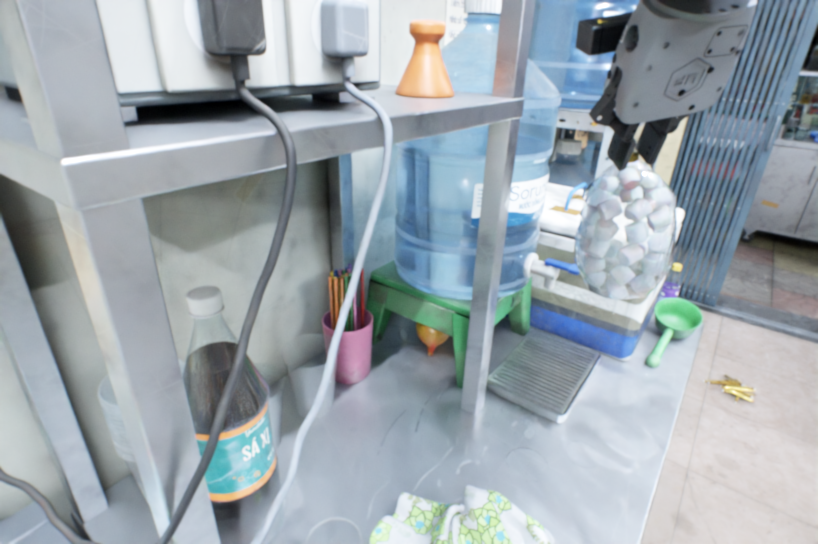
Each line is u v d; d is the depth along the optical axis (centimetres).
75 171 21.0
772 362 230.3
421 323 85.2
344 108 40.7
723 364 227.2
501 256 66.4
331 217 81.7
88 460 55.7
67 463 53.8
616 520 60.6
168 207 58.8
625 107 42.0
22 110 33.2
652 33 37.2
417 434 72.8
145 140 24.9
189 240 62.4
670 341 99.3
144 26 26.6
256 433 48.2
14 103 36.4
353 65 36.7
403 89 52.5
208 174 26.2
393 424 74.5
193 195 61.0
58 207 23.1
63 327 52.8
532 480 65.8
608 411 79.1
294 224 76.8
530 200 73.6
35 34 18.7
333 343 38.4
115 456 62.5
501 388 80.2
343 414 76.1
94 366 56.9
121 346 25.2
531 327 101.6
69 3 19.3
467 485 64.6
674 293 173.9
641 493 64.5
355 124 34.6
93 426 58.9
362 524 58.8
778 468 170.3
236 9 27.3
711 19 35.3
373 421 74.9
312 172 76.8
